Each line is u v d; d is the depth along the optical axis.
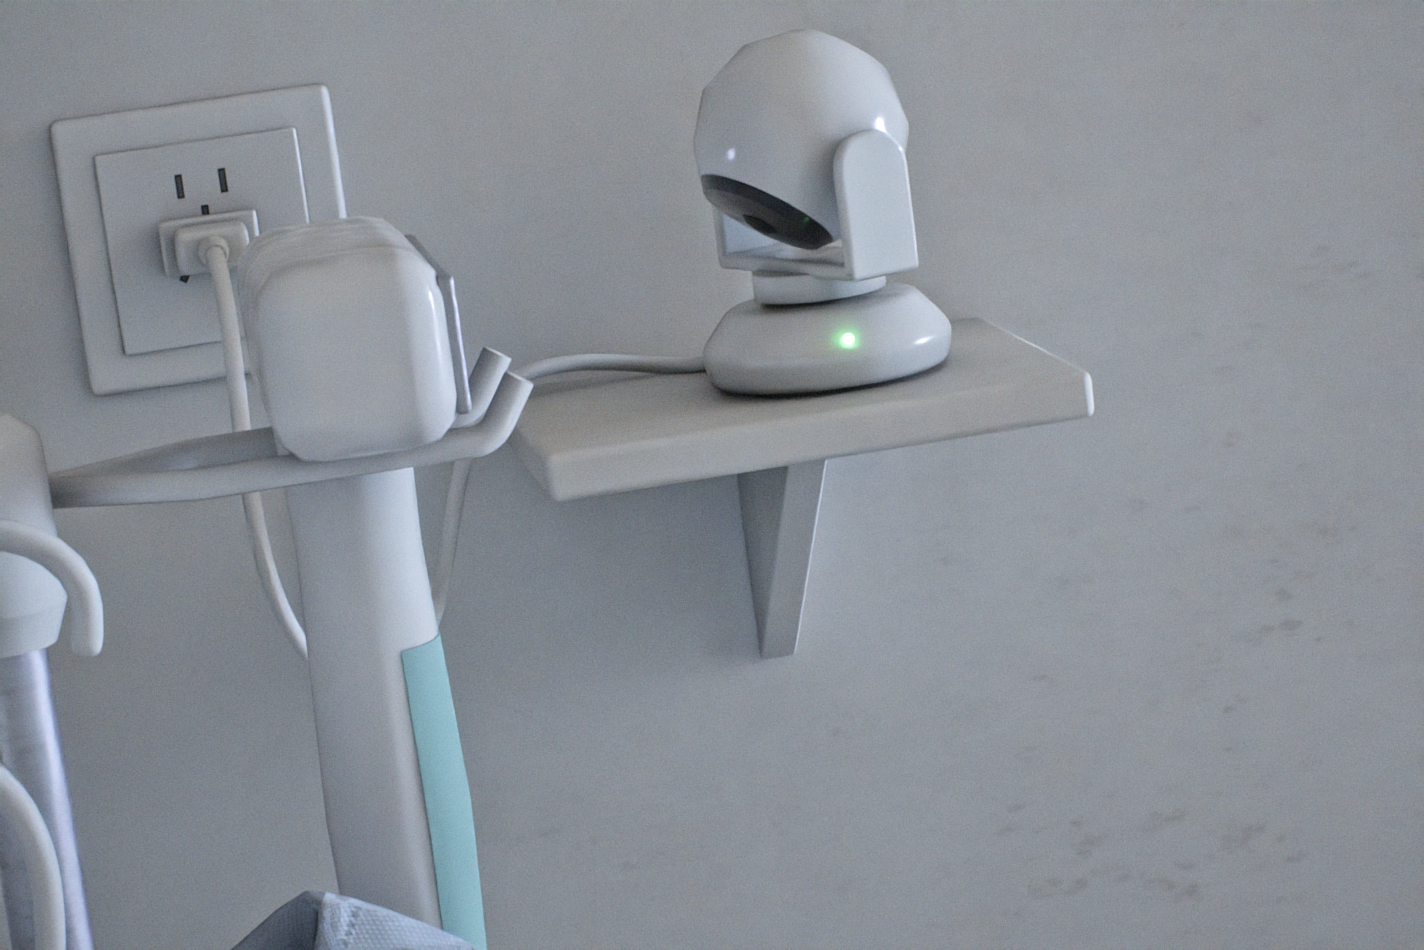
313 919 0.883
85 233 1.175
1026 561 1.249
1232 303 1.247
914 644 1.246
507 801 1.231
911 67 1.218
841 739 1.247
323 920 0.878
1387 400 1.261
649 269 1.213
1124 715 1.262
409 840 0.967
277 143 1.178
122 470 0.969
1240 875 1.278
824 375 1.114
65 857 0.944
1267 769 1.274
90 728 1.205
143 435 1.194
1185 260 1.242
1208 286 1.245
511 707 1.227
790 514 1.152
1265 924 1.282
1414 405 1.263
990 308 1.234
